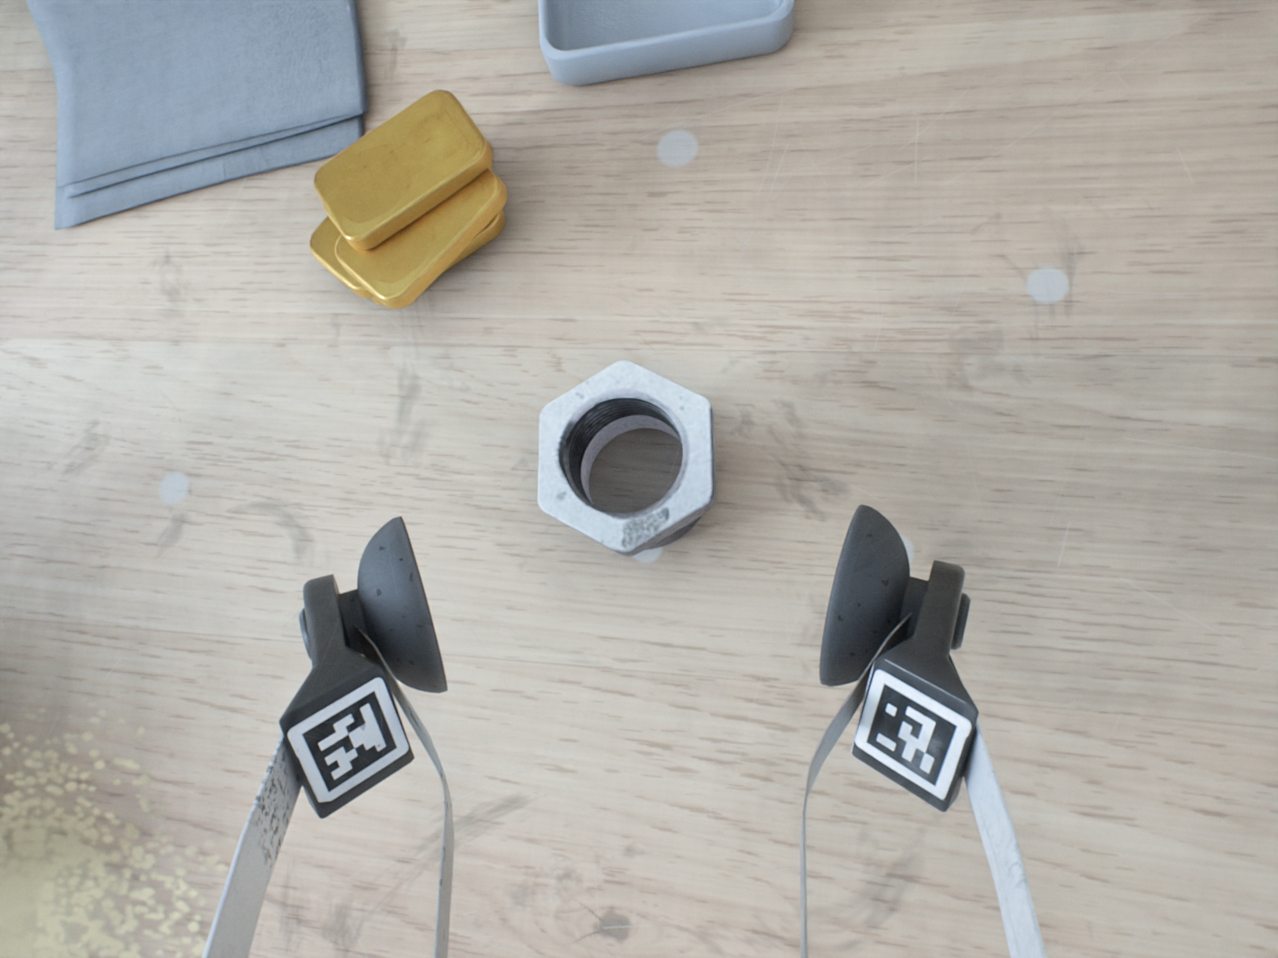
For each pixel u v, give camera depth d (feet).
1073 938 0.661
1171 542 0.713
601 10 0.921
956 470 0.756
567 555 0.800
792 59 0.878
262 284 0.928
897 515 0.756
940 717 0.472
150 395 0.920
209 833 0.798
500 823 0.755
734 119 0.874
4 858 0.828
